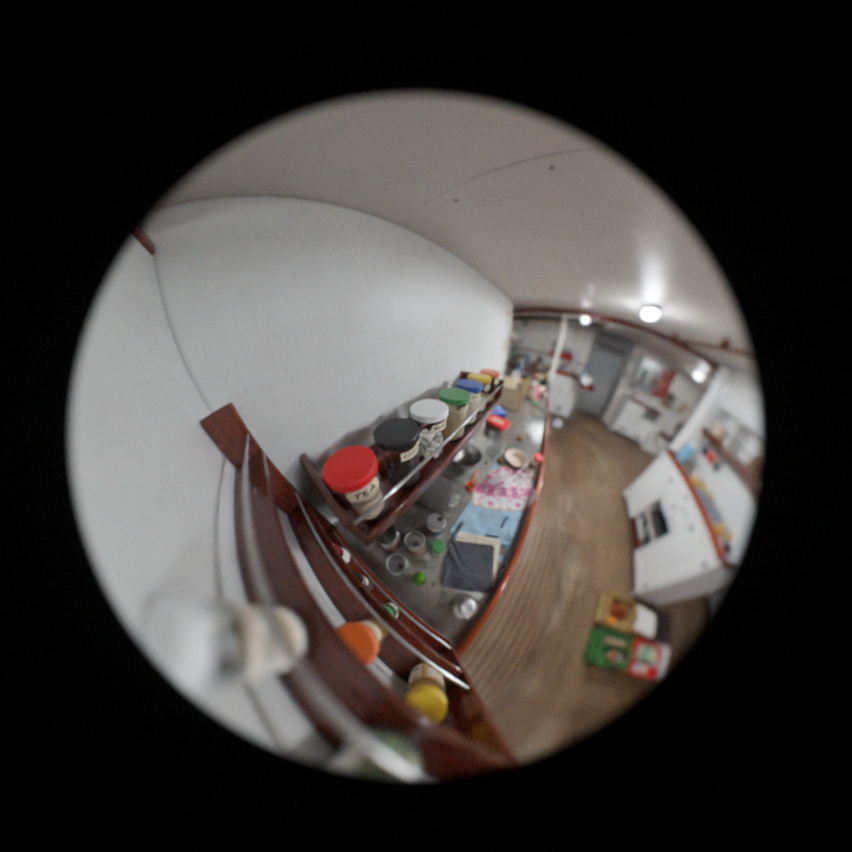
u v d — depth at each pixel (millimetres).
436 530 443
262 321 175
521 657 385
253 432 236
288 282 171
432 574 409
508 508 565
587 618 412
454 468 771
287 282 170
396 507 319
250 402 215
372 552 474
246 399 207
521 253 341
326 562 212
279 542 101
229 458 164
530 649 412
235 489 143
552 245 235
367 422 475
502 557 420
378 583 298
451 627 270
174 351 71
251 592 60
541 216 132
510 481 632
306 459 324
